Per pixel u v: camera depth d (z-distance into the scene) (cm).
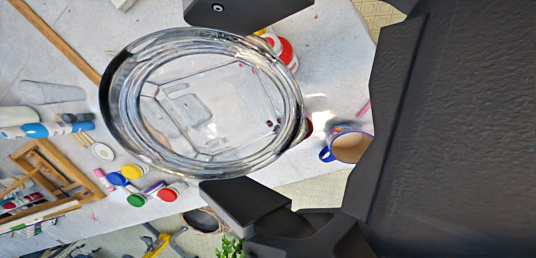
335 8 30.1
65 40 44.3
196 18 5.3
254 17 5.2
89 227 83.9
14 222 46.8
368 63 32.3
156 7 36.3
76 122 50.3
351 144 38.5
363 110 35.0
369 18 83.3
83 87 49.3
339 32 31.3
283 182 47.8
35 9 42.6
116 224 77.1
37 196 79.2
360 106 35.7
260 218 5.3
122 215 72.9
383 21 82.7
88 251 269.5
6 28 46.8
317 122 38.9
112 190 64.6
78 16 40.9
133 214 70.7
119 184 52.6
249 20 5.4
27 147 63.4
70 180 70.5
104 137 55.9
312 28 32.0
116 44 41.7
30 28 45.1
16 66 51.5
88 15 40.3
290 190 135.9
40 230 84.2
